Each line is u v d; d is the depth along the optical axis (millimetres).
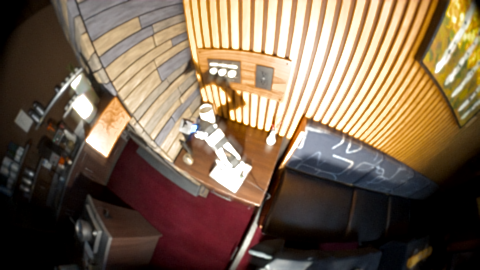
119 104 277
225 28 377
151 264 696
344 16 181
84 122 196
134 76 302
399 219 383
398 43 114
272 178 1168
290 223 613
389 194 628
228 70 529
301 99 534
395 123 320
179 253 929
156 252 849
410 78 150
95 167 971
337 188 711
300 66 413
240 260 754
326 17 218
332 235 523
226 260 957
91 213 315
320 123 595
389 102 290
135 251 521
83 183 663
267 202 922
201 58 518
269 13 284
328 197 681
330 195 687
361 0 102
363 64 269
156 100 458
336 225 559
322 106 506
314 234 552
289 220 625
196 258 928
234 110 787
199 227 1189
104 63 157
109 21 93
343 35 244
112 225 447
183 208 1304
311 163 742
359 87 354
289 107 595
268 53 421
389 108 303
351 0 126
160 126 542
